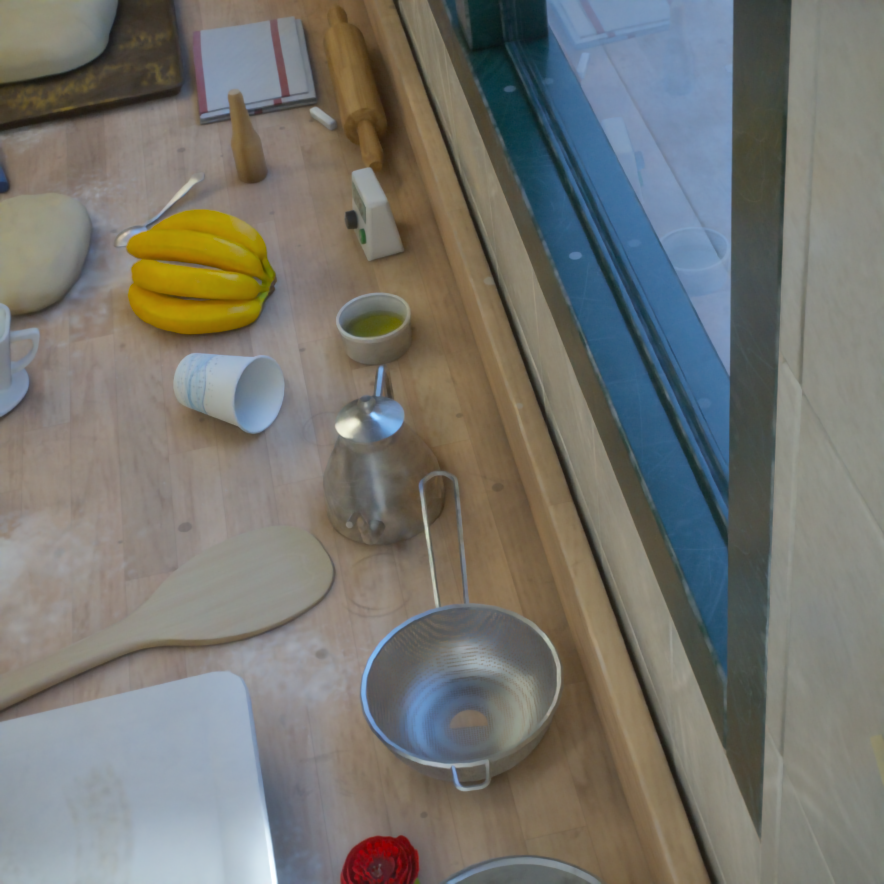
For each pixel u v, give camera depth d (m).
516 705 1.300
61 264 1.793
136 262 1.744
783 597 0.729
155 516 1.523
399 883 1.165
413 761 1.263
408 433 1.439
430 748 1.283
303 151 1.982
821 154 0.547
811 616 0.688
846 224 0.537
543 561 1.420
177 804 1.146
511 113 1.391
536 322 1.375
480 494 1.493
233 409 1.548
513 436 1.477
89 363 1.713
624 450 1.069
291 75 2.088
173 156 2.010
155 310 1.717
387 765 1.275
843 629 0.644
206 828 1.128
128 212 1.925
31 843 1.136
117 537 1.508
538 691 1.296
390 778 1.266
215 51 2.159
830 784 0.716
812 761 0.740
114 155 2.028
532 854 1.199
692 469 1.037
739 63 0.619
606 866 1.184
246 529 1.495
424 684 1.323
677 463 1.043
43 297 1.776
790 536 0.695
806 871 0.802
